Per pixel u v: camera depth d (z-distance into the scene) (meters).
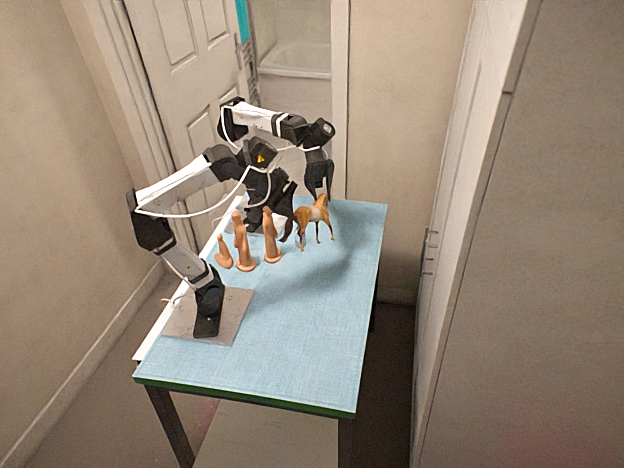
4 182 1.588
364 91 1.714
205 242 2.651
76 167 1.880
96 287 2.084
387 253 2.221
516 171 0.809
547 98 0.722
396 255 2.217
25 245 1.694
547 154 0.779
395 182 1.945
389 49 1.603
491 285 0.994
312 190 1.374
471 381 1.230
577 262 0.911
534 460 1.406
